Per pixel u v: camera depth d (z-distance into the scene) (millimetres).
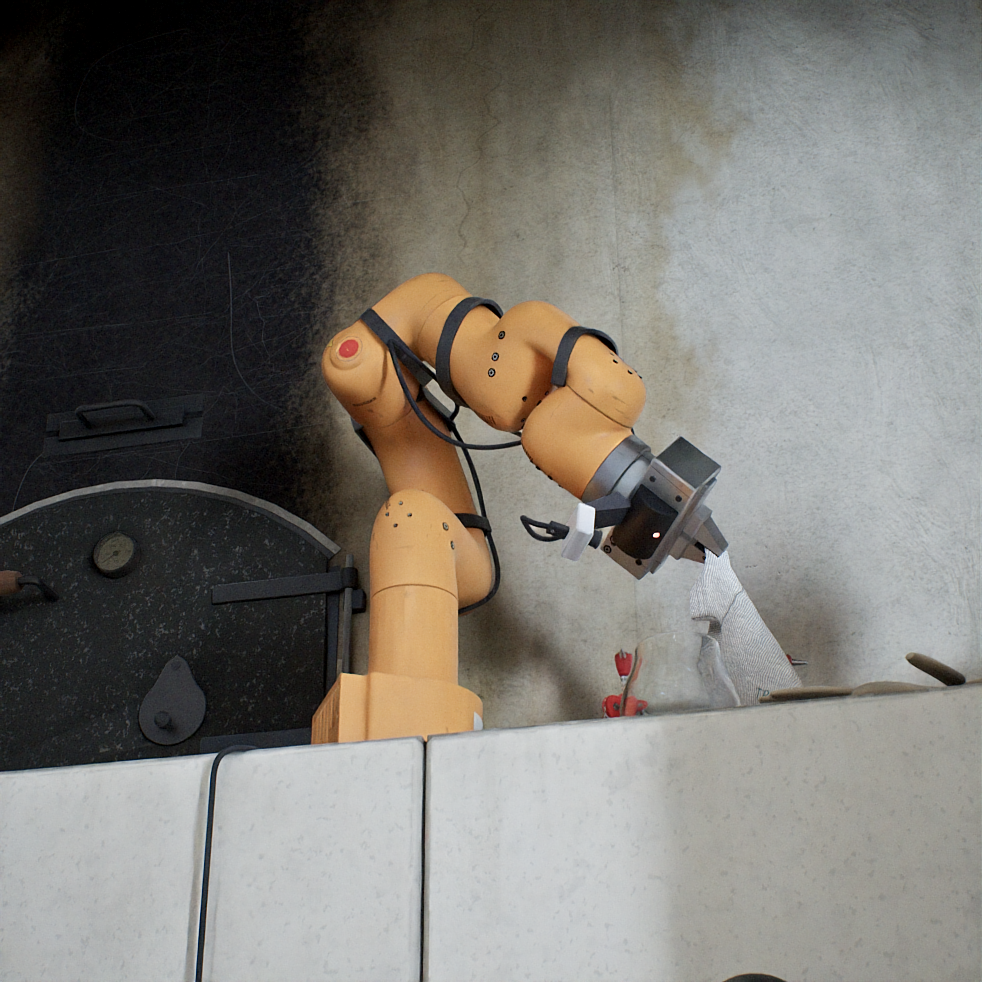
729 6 2122
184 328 2077
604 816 1293
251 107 2229
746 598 1513
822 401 1827
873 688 1322
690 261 1954
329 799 1352
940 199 1914
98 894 1360
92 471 2007
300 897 1319
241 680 1819
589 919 1258
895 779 1254
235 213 2146
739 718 1304
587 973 1240
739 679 1492
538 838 1297
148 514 1948
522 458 1878
